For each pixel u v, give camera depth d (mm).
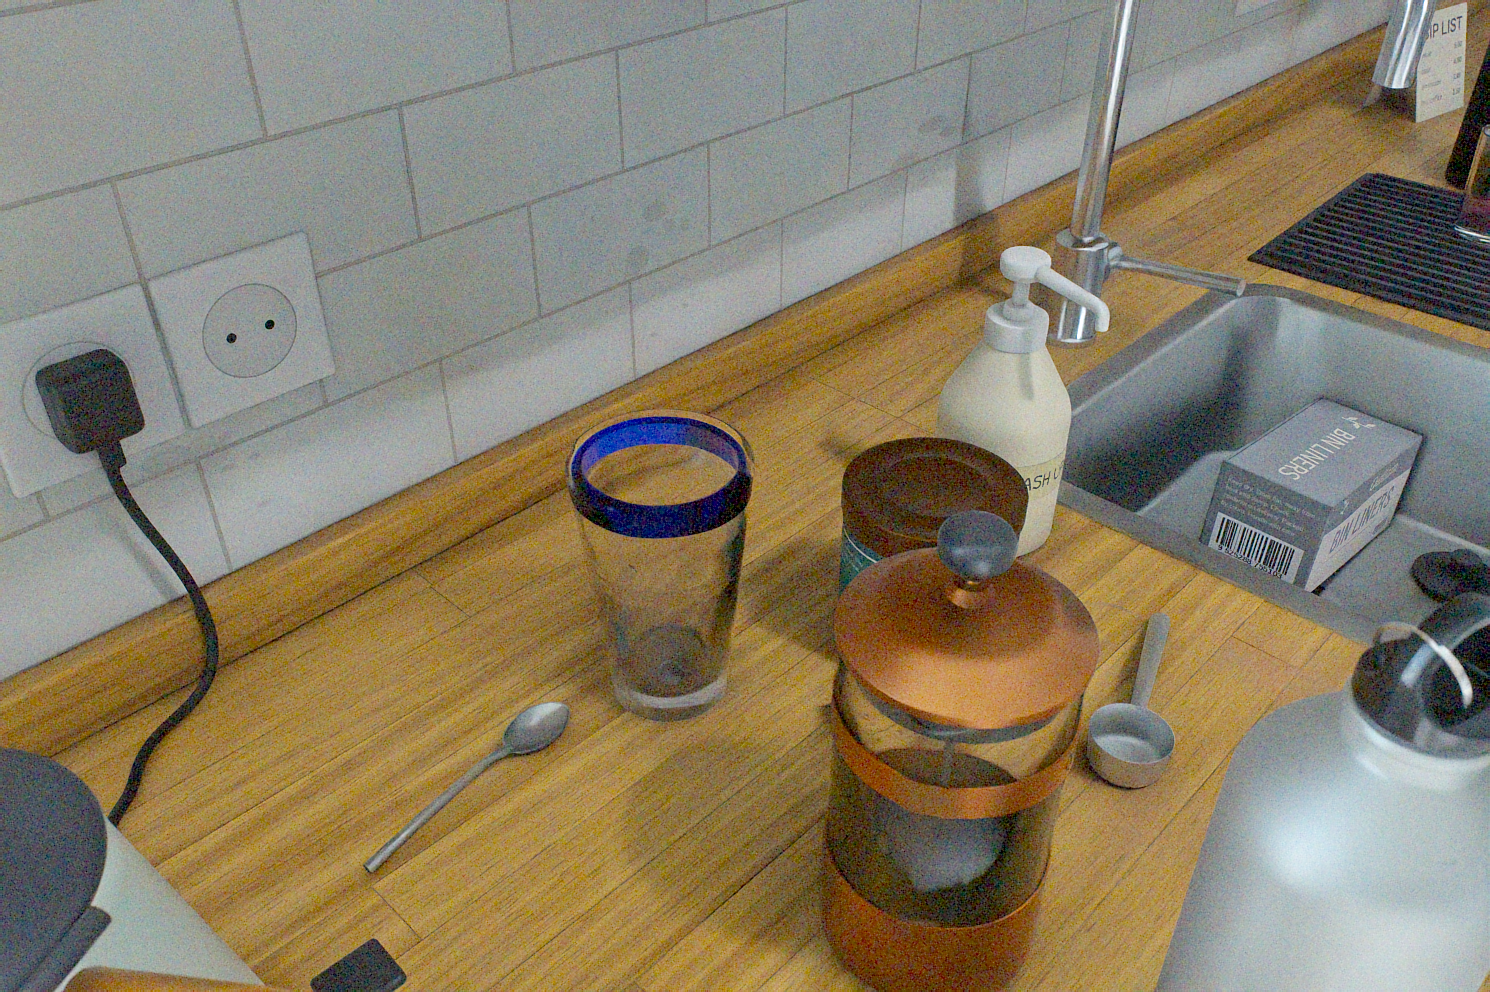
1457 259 1125
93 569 621
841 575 673
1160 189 1283
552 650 698
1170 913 555
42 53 512
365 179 644
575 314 792
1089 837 590
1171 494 1101
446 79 655
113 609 638
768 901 560
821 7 844
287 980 526
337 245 647
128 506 601
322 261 645
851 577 657
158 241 578
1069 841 588
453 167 680
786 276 936
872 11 884
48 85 518
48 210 538
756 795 611
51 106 522
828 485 834
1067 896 563
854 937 516
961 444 679
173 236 582
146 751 627
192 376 615
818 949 540
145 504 627
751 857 580
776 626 715
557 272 767
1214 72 1339
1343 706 324
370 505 733
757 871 573
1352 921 316
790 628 714
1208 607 731
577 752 634
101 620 636
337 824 595
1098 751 610
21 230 533
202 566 666
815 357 982
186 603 661
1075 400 923
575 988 524
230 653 684
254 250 613
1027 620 441
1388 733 310
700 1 762
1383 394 1039
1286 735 341
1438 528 1050
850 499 635
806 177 906
